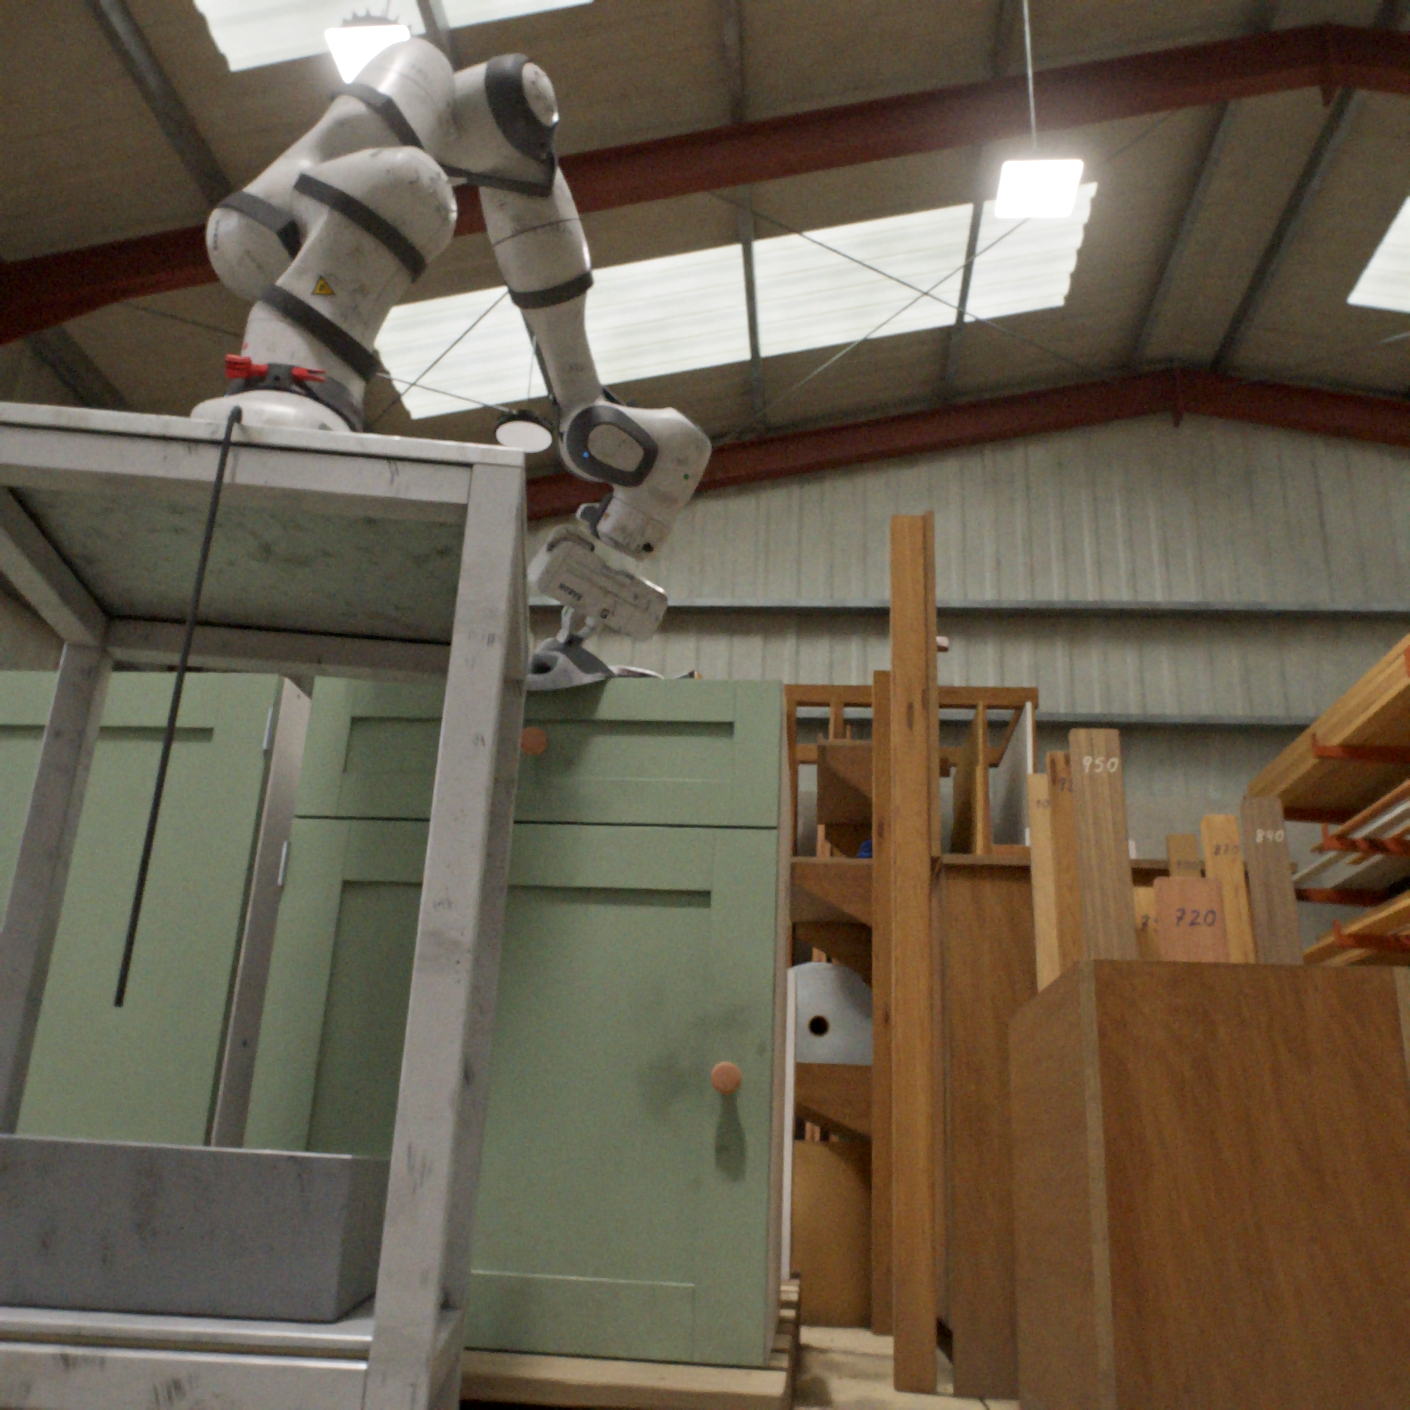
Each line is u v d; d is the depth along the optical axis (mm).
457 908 831
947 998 2315
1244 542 7771
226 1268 810
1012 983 2314
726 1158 1319
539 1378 1138
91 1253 805
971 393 8278
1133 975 1614
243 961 1462
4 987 1115
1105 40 5735
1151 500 7913
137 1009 1436
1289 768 6006
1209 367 8190
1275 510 7825
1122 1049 1585
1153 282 7453
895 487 8100
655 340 7317
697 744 1484
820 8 5371
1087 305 7564
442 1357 859
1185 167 6578
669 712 1493
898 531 2661
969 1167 2215
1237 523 7818
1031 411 8098
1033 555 7869
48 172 5578
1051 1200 1784
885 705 3441
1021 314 7558
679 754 1482
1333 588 7607
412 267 1176
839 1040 3430
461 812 852
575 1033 1383
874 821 3336
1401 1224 1490
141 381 6979
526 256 1522
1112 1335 1479
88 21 4928
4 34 4922
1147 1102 1562
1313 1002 1583
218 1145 1403
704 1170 1317
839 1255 3103
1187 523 7838
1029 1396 1929
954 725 7503
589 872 1435
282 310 1123
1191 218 6751
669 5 5255
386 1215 767
